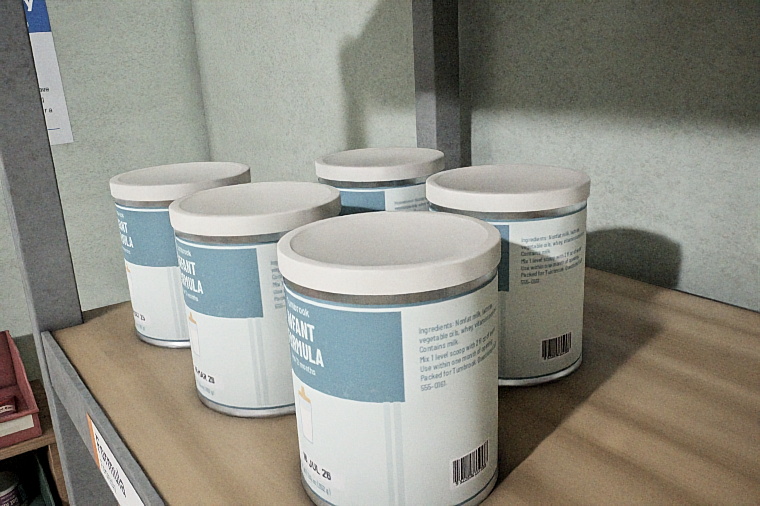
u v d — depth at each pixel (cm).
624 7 59.1
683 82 56.1
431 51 71.5
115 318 57.6
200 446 38.1
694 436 36.6
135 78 132.9
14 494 121.0
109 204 135.1
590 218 66.7
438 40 71.3
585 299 56.3
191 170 53.6
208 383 41.5
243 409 40.7
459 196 40.4
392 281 27.2
